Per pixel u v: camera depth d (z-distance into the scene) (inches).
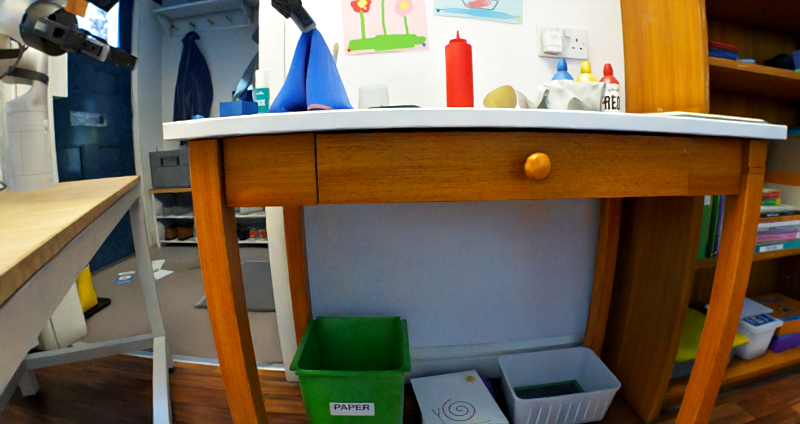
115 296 59.10
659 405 27.42
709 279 36.79
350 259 36.76
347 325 34.14
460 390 34.07
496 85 34.10
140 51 86.05
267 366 41.19
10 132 21.75
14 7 13.39
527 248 36.64
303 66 18.34
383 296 37.39
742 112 33.52
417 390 34.48
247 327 19.00
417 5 32.84
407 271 36.97
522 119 15.36
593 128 15.42
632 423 27.84
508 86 19.97
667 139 16.53
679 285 25.38
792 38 31.84
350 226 36.24
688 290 25.53
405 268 36.91
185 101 91.54
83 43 14.09
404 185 16.92
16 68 21.05
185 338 46.63
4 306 5.26
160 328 37.00
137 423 28.89
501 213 36.05
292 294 33.93
